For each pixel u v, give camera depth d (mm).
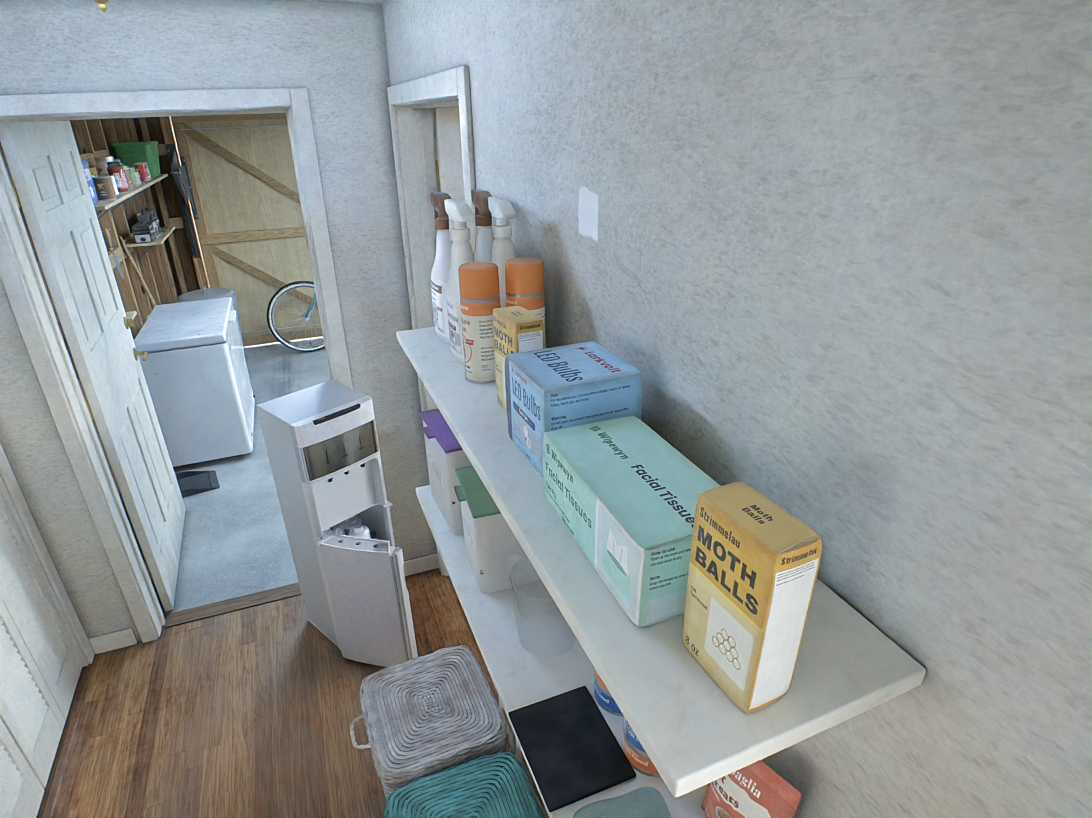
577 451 652
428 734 1569
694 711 463
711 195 648
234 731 2222
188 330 3731
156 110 1912
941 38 397
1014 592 418
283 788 2029
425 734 1568
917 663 499
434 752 1523
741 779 679
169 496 3195
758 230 592
